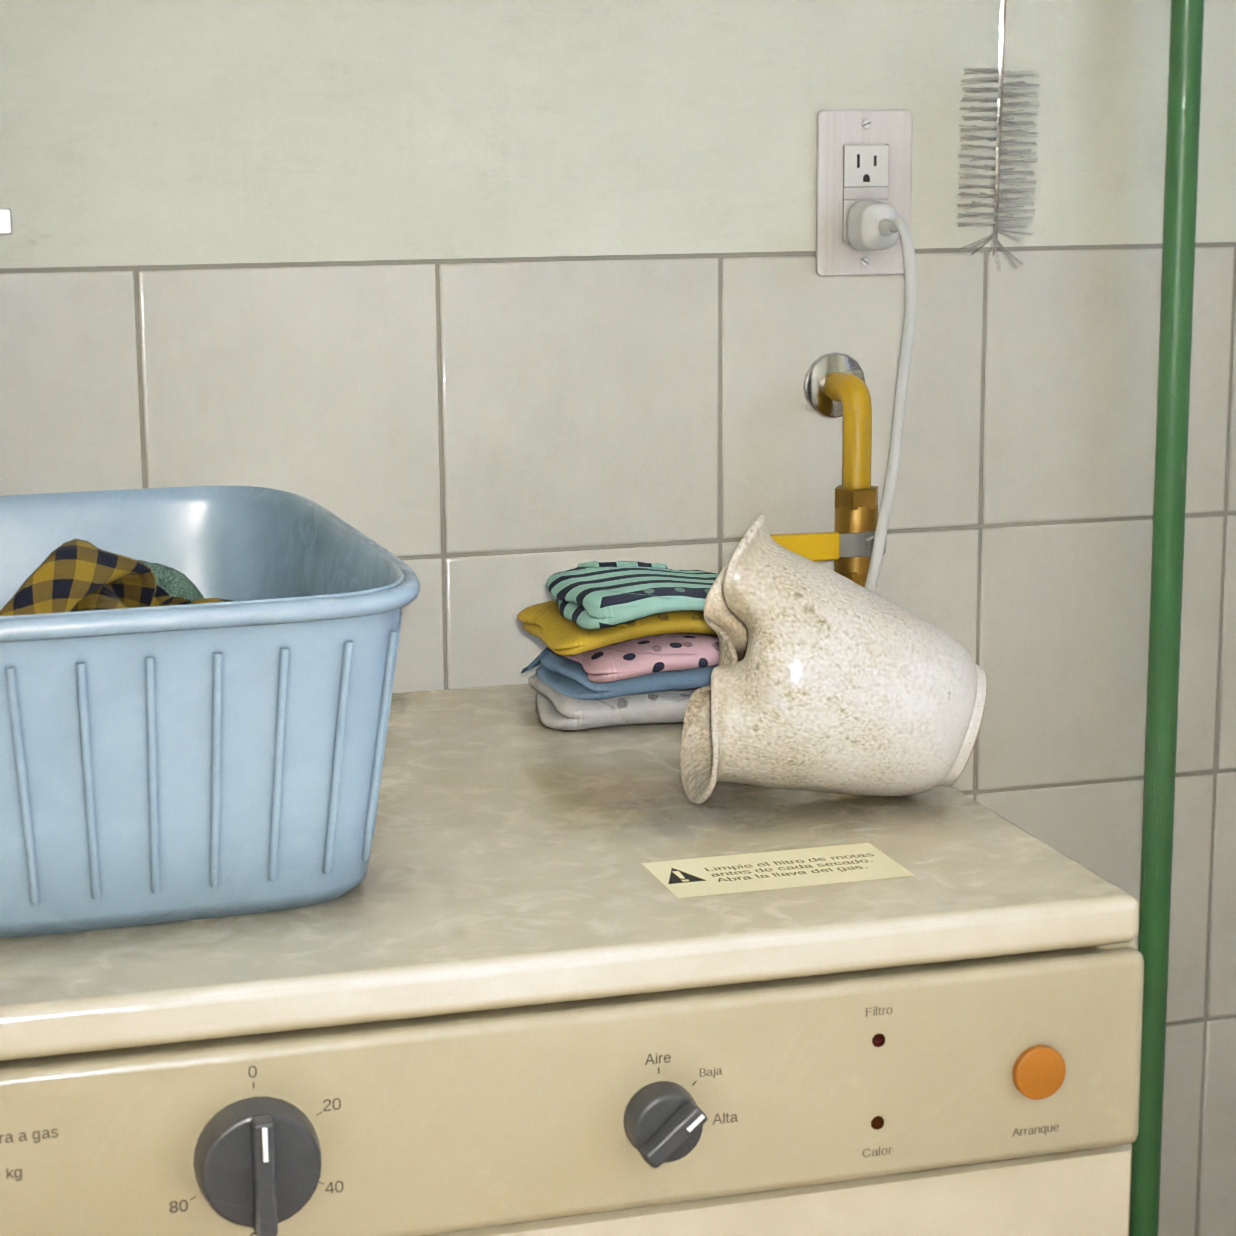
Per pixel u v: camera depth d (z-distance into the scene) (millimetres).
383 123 1668
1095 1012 1168
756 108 1738
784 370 1779
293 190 1660
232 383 1672
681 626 1515
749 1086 1124
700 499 1779
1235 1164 2009
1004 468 1841
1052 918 1157
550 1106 1099
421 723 1523
